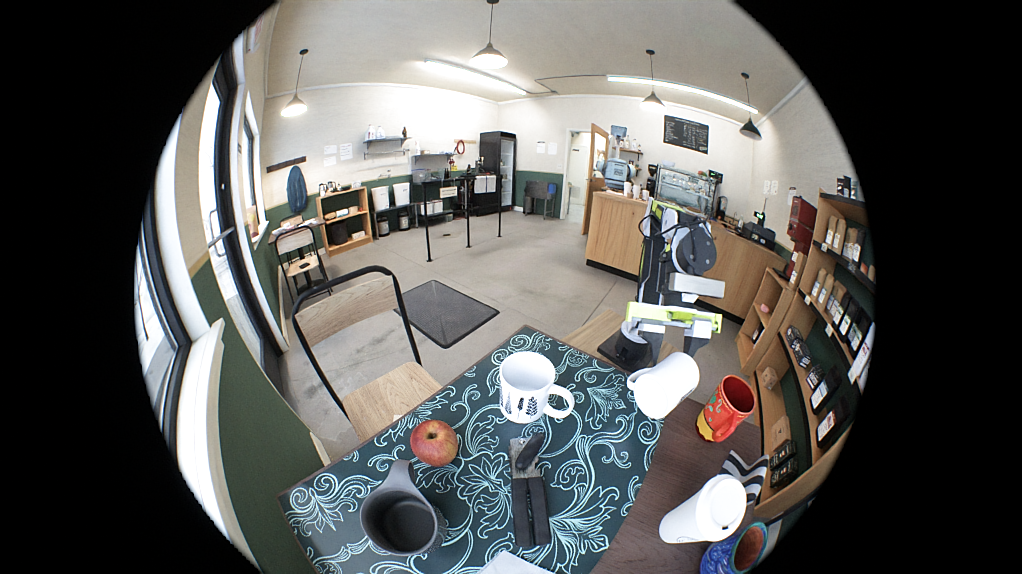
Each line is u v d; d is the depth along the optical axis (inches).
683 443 11.01
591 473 10.47
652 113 114.20
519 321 72.17
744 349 49.25
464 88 140.06
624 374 17.28
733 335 62.87
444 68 97.47
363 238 131.99
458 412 14.39
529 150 192.15
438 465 9.89
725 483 4.65
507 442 12.62
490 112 185.07
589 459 11.32
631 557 5.15
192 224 7.10
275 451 12.84
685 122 101.40
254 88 20.51
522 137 190.07
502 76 116.64
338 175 113.16
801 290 24.75
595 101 135.86
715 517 3.44
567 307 79.52
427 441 10.00
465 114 166.63
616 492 9.10
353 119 102.13
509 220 187.31
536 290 89.01
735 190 97.76
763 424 25.21
